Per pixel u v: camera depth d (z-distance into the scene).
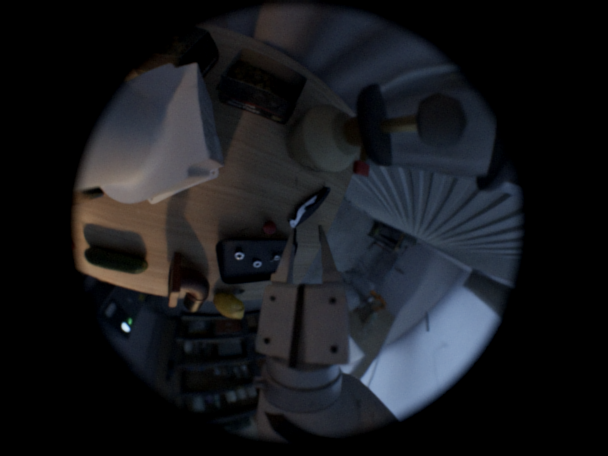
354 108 0.167
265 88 0.087
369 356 1.293
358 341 1.735
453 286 1.313
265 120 0.124
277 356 0.055
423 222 0.551
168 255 0.124
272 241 0.216
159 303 0.622
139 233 0.084
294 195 0.201
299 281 0.328
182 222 0.125
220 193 0.142
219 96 0.071
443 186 0.174
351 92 0.132
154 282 0.114
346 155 0.120
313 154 0.123
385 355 1.802
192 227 0.136
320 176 0.209
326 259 0.126
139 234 0.084
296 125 0.118
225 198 0.148
